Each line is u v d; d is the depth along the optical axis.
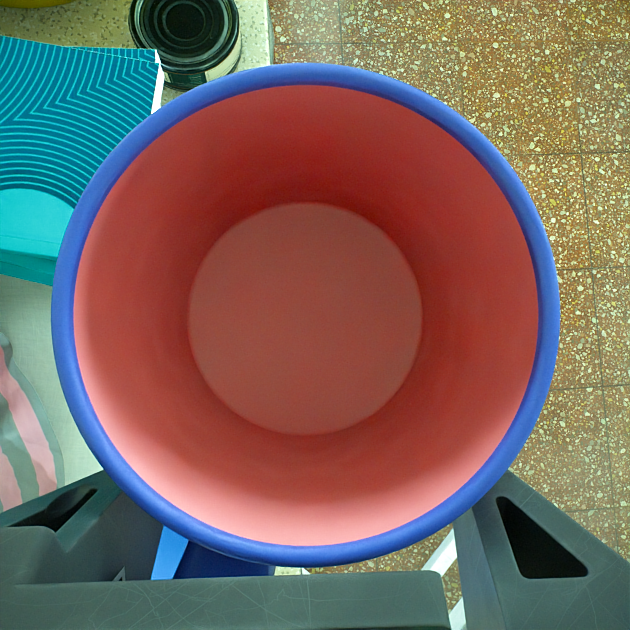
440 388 0.150
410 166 0.124
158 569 0.408
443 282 0.160
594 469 1.363
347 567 1.295
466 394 0.128
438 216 0.137
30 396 0.398
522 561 0.112
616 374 1.384
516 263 0.106
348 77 0.096
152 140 0.096
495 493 0.110
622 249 1.407
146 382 0.131
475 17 1.412
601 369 1.381
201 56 0.414
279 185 0.167
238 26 0.418
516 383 0.104
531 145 1.403
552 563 0.104
